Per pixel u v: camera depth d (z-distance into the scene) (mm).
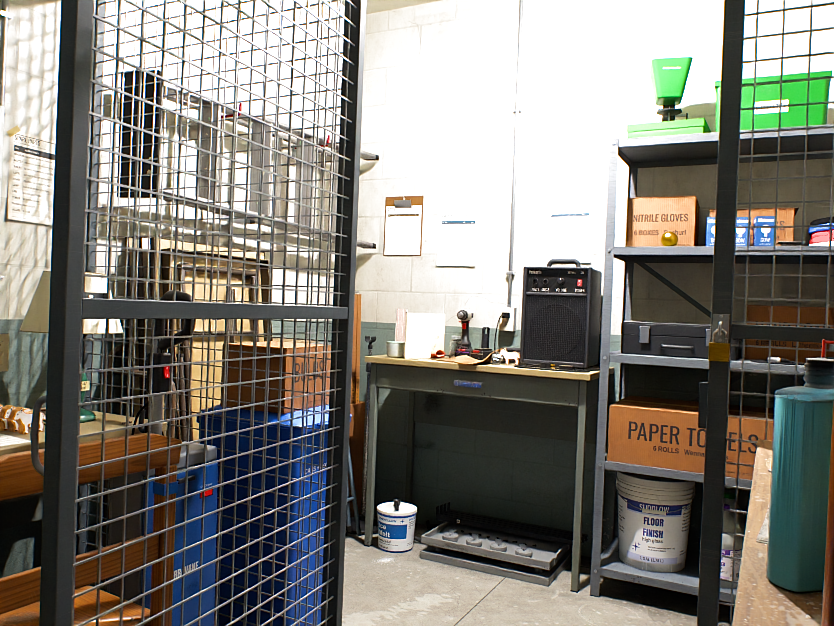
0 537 2188
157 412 1868
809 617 564
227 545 2200
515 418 3414
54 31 2282
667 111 2845
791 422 618
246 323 2902
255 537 2147
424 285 3692
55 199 1041
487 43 3544
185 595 1845
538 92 3419
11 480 1201
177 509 1812
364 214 3865
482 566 3042
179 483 1804
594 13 3298
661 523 2774
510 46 3488
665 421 2721
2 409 1857
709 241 2683
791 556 615
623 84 3234
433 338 3448
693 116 3095
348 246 1836
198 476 1876
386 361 3241
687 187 3103
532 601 2755
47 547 1043
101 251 2374
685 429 2687
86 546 2391
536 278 3096
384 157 3811
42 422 1895
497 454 3497
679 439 2697
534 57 3430
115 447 1374
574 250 3329
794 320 2742
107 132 2480
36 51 2230
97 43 2381
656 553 2784
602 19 3281
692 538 3078
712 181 3056
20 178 2199
